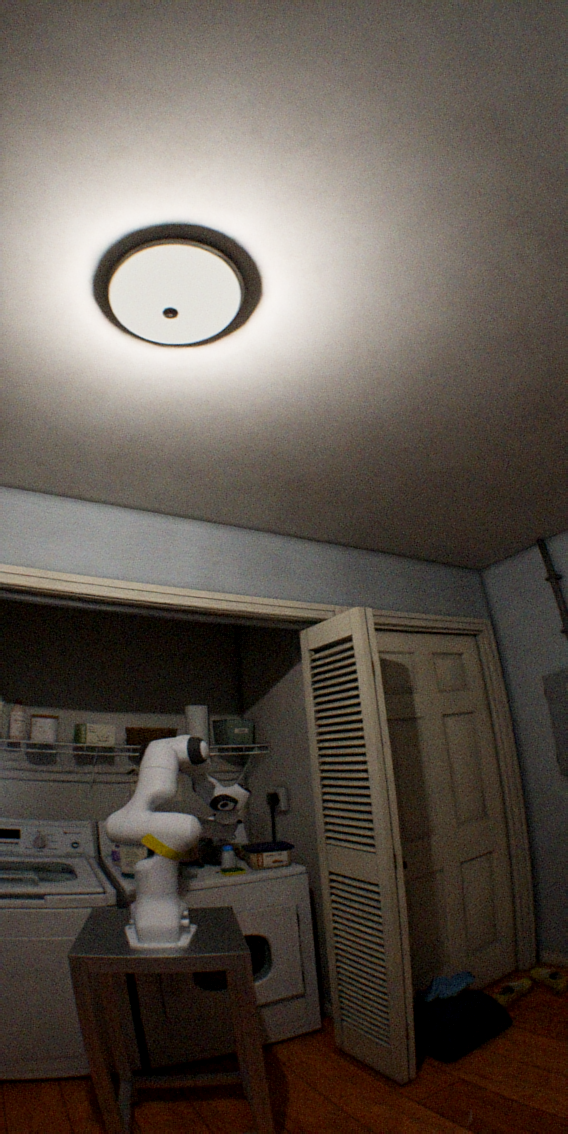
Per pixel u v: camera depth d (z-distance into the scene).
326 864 1.403
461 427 1.367
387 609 2.082
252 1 0.318
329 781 1.529
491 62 0.406
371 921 1.161
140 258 0.738
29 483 1.486
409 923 1.400
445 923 1.456
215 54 0.406
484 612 2.414
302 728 1.980
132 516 1.692
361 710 1.475
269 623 1.811
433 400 1.249
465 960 1.380
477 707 2.106
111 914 0.993
